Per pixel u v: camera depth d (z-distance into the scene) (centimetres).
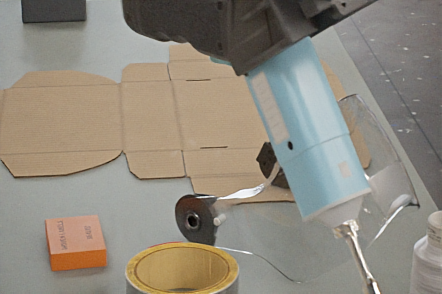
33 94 184.9
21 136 170.4
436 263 100.1
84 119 175.9
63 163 162.1
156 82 189.4
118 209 150.6
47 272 136.4
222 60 73.5
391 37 467.5
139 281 125.1
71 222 142.8
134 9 78.2
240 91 185.9
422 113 398.1
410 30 475.1
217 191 154.4
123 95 184.5
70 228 141.4
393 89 417.7
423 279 101.2
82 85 188.4
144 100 182.6
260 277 135.4
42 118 176.3
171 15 74.7
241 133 171.2
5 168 161.5
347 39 465.5
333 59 199.7
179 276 132.7
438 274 100.2
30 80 190.3
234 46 68.6
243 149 166.2
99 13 222.3
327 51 203.3
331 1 61.8
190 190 155.4
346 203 67.4
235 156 164.1
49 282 134.4
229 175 158.7
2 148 166.6
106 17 220.1
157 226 146.4
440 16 491.1
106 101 182.2
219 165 161.5
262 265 137.8
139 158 163.6
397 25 480.7
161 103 181.5
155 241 143.0
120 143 168.1
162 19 75.7
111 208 150.8
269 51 64.7
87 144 167.8
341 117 68.5
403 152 166.0
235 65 69.3
